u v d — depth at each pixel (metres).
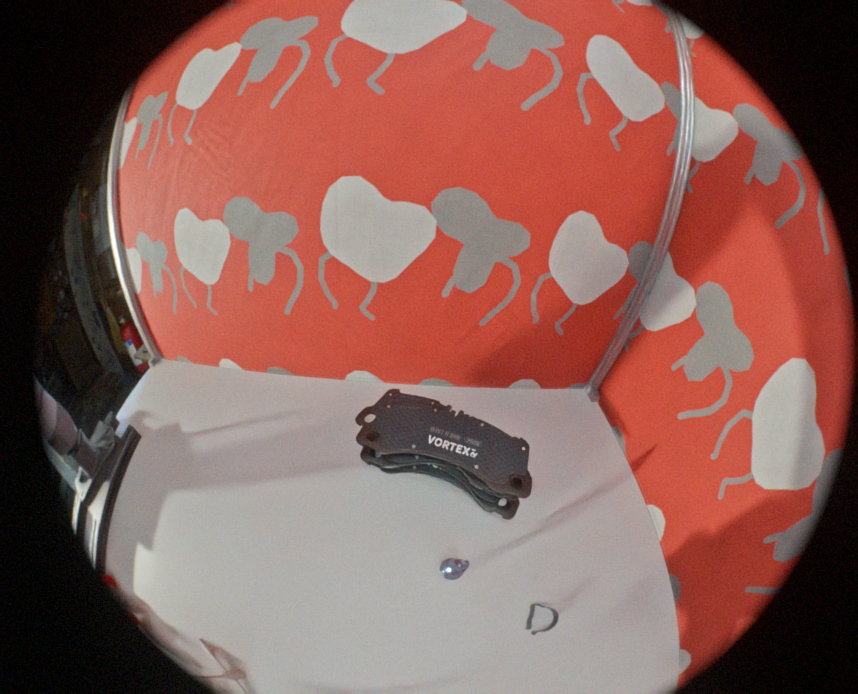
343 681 0.076
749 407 0.135
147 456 0.193
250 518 0.209
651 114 0.157
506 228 0.286
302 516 0.235
